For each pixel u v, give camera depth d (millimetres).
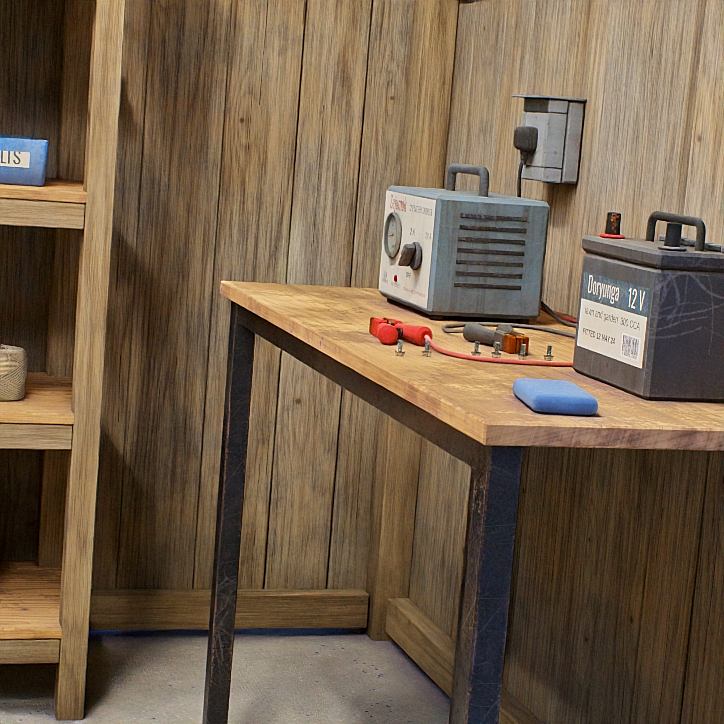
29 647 2848
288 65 3302
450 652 3129
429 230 2403
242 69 3278
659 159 2472
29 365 3251
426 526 3381
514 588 2936
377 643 3444
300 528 3454
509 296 2429
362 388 2048
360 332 2209
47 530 3215
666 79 2460
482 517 1641
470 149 3219
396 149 3388
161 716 2937
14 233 3206
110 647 3285
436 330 2297
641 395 1822
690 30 2396
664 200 2452
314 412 3425
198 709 2985
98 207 2766
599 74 2680
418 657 3262
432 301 2398
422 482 3413
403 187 2553
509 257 2420
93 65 2732
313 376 3412
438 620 3295
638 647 2481
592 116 2699
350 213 3382
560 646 2744
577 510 2700
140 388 3318
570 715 2698
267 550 3443
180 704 3003
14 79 3163
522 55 2988
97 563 3348
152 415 3333
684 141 2401
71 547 2839
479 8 3201
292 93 3313
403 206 2518
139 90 3230
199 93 3262
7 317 3226
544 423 1622
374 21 3336
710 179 2325
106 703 2979
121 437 3323
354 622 3470
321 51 3316
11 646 2839
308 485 3445
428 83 3313
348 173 3368
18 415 2782
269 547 3442
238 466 2737
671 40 2450
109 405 3306
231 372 2711
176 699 3027
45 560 3223
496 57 3108
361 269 3406
